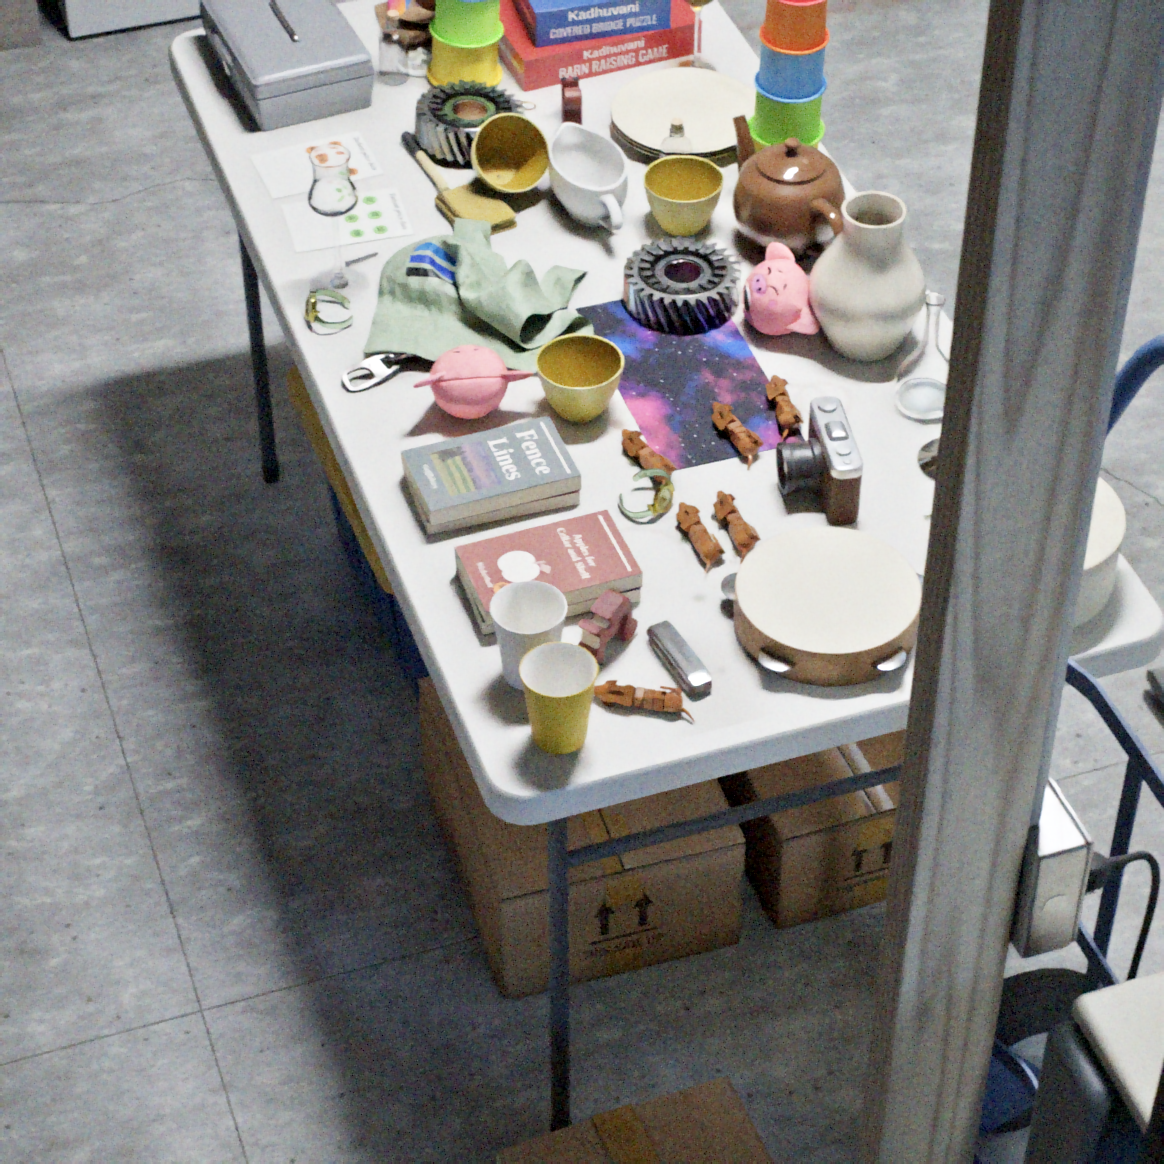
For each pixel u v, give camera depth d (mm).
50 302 4490
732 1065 3343
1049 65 1478
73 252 4593
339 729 3767
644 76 3581
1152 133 1551
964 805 1892
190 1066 3343
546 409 3120
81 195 4717
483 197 3392
